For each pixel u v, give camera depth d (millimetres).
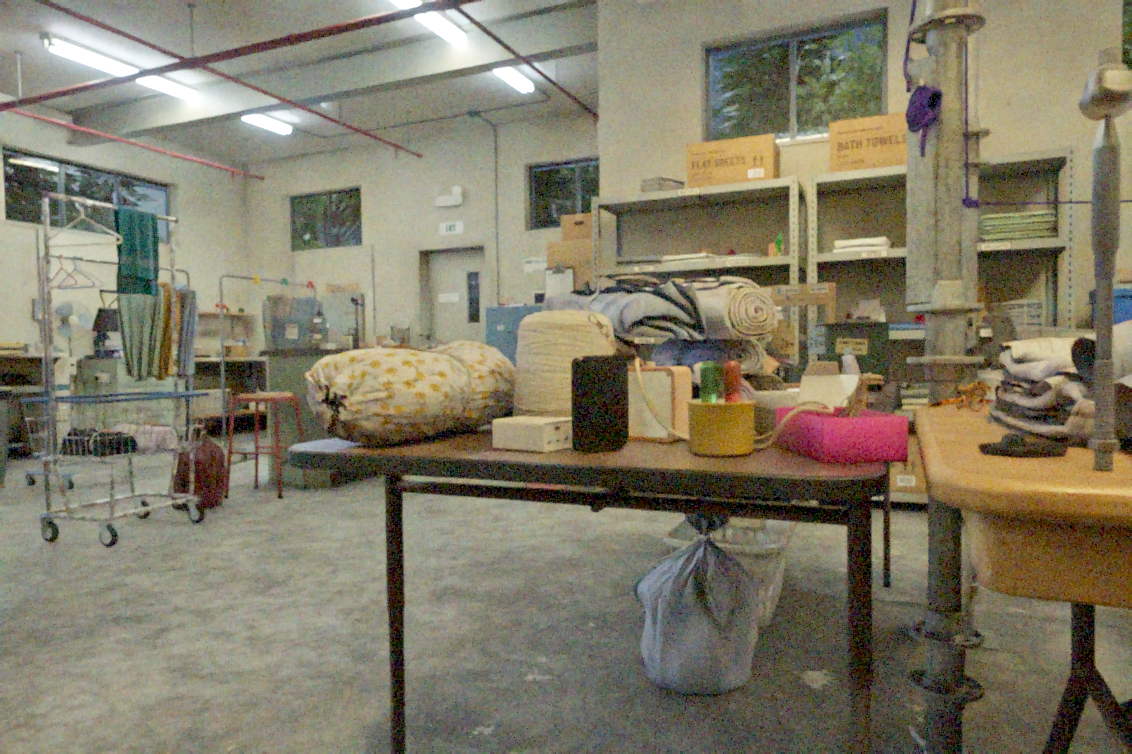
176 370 4093
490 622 2423
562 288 5306
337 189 8869
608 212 4892
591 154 7488
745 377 1444
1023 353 863
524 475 840
